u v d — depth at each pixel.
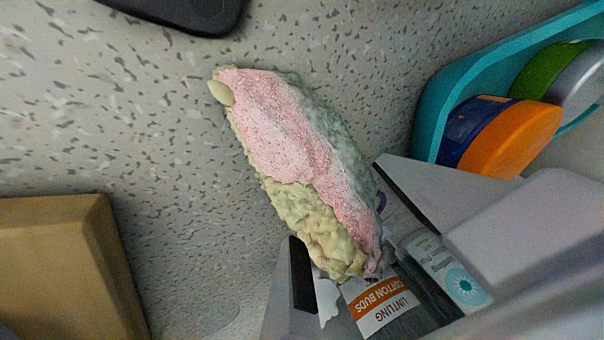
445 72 0.090
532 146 0.104
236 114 0.053
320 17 0.066
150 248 0.091
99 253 0.064
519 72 0.123
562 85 0.106
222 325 0.162
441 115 0.086
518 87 0.123
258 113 0.051
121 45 0.051
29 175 0.059
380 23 0.075
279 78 0.064
